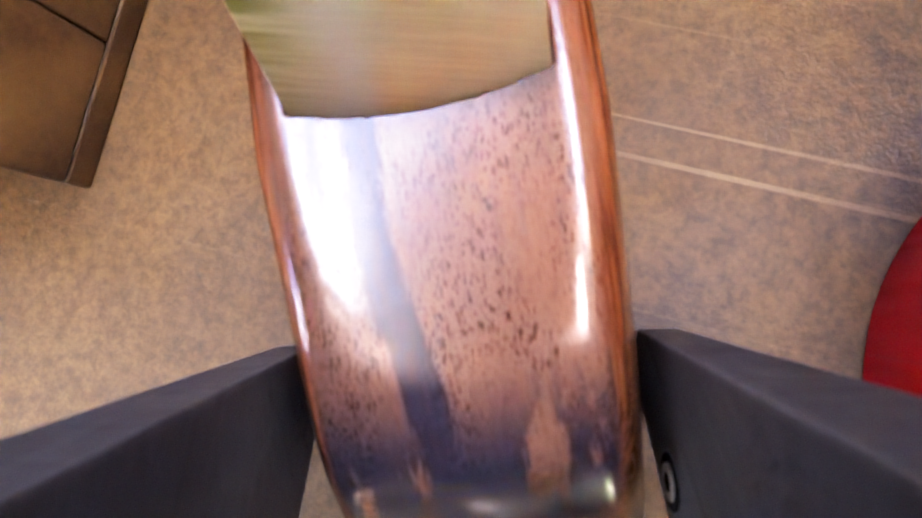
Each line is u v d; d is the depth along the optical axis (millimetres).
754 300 123
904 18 124
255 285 137
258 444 80
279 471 86
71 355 141
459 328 82
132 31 144
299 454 95
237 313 137
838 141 124
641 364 102
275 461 85
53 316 143
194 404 64
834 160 124
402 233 85
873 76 124
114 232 143
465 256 84
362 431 82
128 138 144
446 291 83
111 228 143
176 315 139
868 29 125
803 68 126
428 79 83
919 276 108
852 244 122
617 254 82
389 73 82
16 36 116
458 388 81
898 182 122
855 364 120
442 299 83
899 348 108
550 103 82
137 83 145
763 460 56
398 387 82
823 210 123
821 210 123
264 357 94
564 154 81
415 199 86
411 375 82
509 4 75
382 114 88
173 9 146
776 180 125
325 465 86
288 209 85
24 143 124
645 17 131
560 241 80
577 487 82
